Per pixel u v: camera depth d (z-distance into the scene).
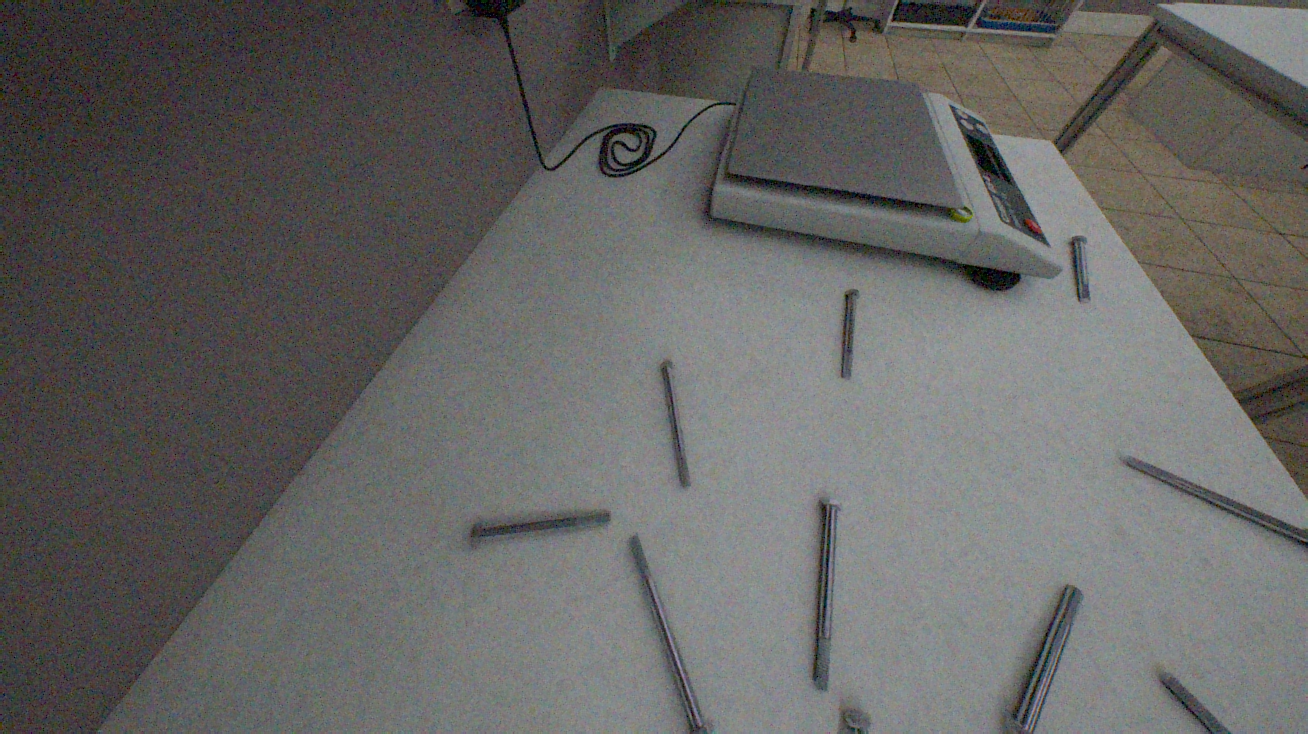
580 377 0.293
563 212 0.417
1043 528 0.227
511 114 0.402
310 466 0.256
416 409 0.280
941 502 0.236
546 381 0.292
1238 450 0.252
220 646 0.200
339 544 0.228
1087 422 0.265
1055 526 0.227
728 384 0.288
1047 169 0.451
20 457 0.148
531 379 0.293
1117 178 1.790
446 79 0.312
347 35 0.233
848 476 0.246
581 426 0.270
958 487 0.241
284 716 0.184
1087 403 0.274
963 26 2.832
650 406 0.278
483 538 0.224
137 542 0.184
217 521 0.215
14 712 0.158
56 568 0.162
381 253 0.284
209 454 0.205
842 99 0.433
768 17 0.883
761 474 0.248
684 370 0.296
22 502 0.150
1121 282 0.343
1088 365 0.292
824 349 0.305
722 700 0.185
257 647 0.200
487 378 0.294
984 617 0.202
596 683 0.189
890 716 0.181
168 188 0.172
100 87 0.150
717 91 1.037
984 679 0.188
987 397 0.278
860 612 0.205
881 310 0.328
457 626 0.204
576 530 0.230
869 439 0.261
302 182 0.224
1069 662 0.191
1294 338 1.244
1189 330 1.269
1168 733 0.176
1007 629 0.199
